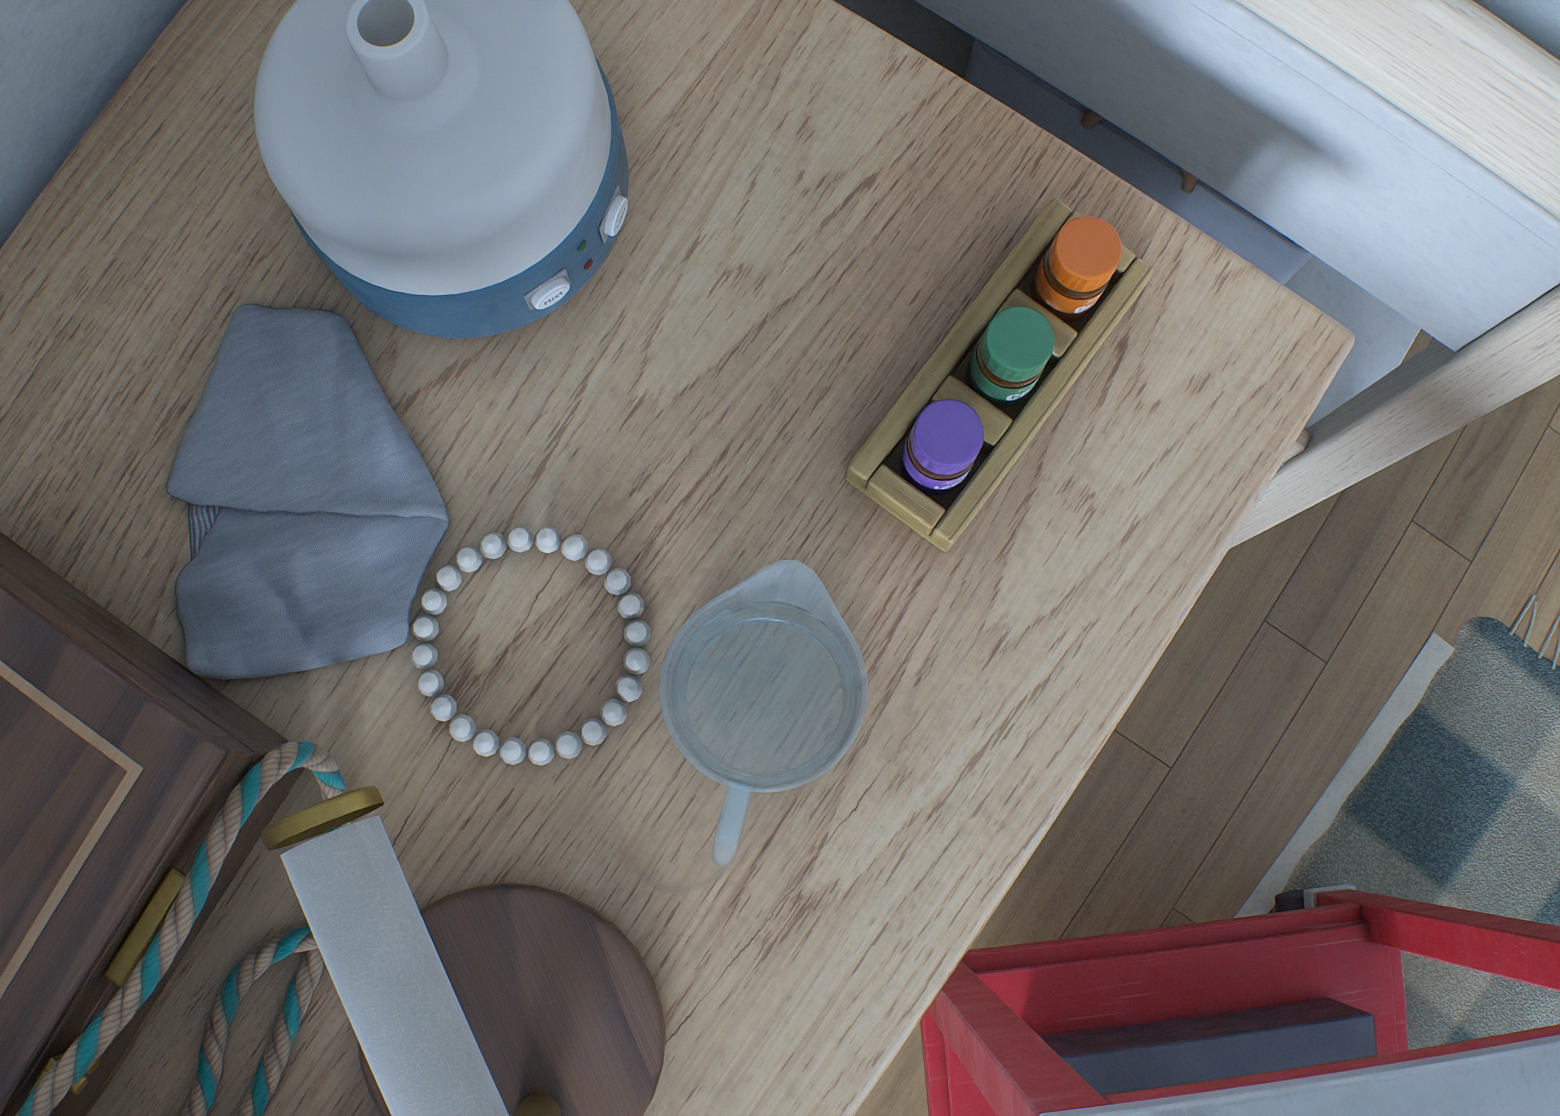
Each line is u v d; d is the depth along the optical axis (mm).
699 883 624
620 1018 602
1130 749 1484
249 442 635
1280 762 1482
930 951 620
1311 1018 1154
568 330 651
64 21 637
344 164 535
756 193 658
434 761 630
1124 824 1475
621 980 604
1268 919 1258
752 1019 617
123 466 645
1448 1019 1445
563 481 644
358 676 634
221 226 657
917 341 650
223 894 623
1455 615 1498
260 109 542
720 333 651
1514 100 563
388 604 631
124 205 659
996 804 627
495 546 630
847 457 644
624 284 653
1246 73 678
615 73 665
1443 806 1470
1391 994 1235
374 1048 472
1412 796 1473
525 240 564
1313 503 1089
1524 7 566
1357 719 1486
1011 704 632
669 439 645
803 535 641
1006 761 629
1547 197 603
